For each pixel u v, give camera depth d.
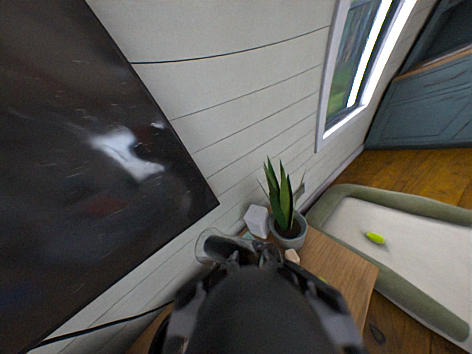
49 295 0.243
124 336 0.475
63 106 0.187
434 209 0.858
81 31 0.183
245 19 0.393
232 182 0.550
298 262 0.445
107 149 0.214
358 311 0.359
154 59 0.300
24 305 0.234
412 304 0.608
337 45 0.666
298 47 0.546
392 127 1.482
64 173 0.202
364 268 0.414
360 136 1.553
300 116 0.708
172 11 0.303
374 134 1.591
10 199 0.192
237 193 0.591
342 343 0.075
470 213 0.813
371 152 1.688
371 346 0.630
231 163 0.518
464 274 0.703
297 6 0.488
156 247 0.313
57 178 0.201
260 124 0.546
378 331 0.649
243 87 0.446
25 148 0.184
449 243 0.780
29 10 0.169
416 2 0.978
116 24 0.268
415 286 0.632
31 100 0.178
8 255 0.208
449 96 1.236
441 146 1.413
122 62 0.201
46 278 0.233
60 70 0.181
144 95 0.220
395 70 1.345
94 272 0.262
